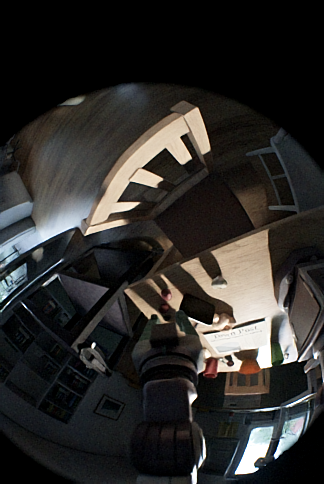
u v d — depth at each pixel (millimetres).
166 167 721
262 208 634
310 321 137
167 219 593
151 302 558
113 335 2115
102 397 1806
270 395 996
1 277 691
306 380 684
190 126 110
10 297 1142
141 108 354
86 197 1088
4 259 2371
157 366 113
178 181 391
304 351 147
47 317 549
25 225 1511
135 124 492
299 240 191
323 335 96
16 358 1036
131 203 358
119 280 772
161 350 128
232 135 365
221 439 1046
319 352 98
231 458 571
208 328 527
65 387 1256
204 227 549
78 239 1510
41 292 1624
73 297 1054
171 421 65
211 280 388
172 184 383
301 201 240
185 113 75
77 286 897
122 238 1278
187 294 449
